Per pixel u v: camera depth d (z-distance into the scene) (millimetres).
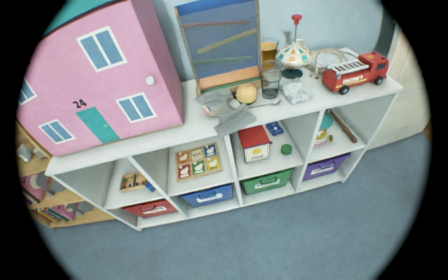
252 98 639
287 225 1064
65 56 401
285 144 920
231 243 1049
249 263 962
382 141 1238
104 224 1240
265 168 888
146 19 457
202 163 953
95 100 508
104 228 1219
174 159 1018
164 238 1124
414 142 1252
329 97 626
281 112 614
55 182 1082
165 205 1051
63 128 553
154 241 1118
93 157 616
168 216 1151
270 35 794
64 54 397
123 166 1044
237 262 975
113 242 1142
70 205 1146
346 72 579
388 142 1271
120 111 553
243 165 919
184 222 1177
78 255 1096
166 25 694
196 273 965
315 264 898
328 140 935
